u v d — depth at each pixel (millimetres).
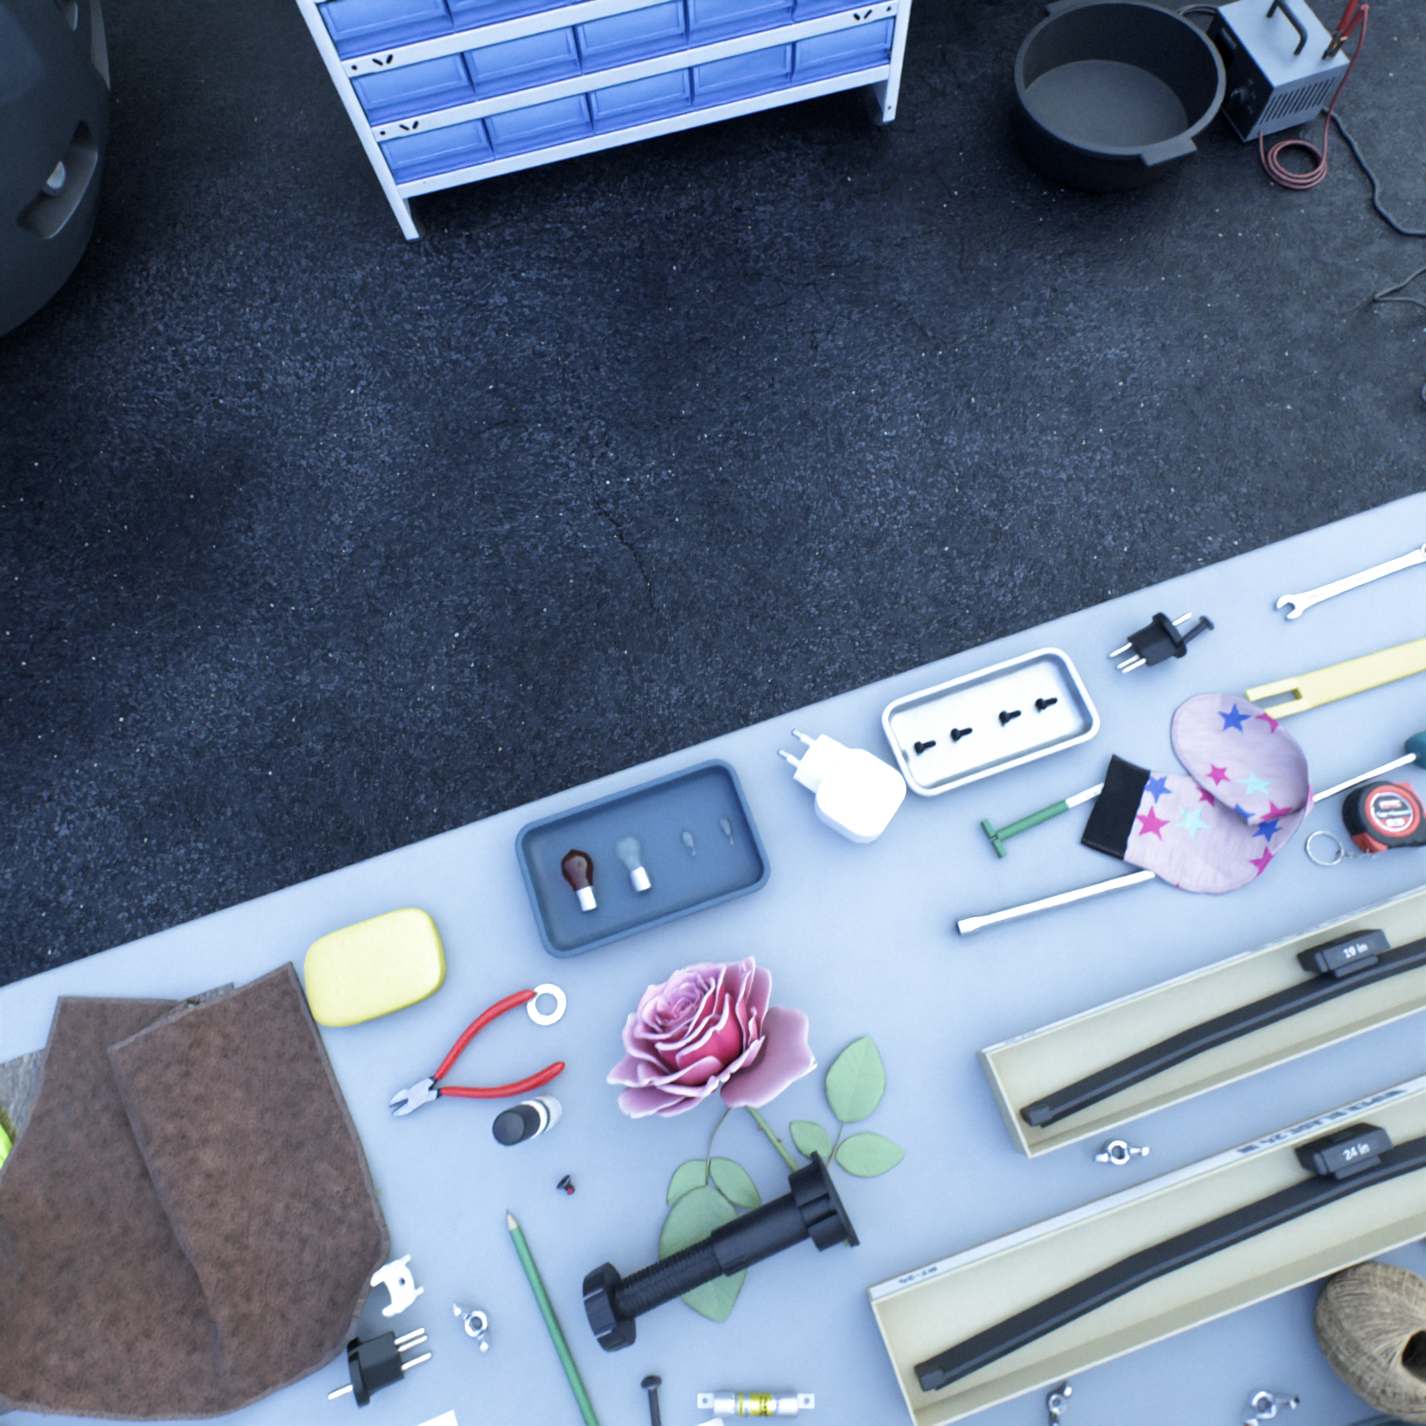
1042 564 1563
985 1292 610
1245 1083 640
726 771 705
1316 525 1559
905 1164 636
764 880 675
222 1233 619
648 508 1631
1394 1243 582
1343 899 672
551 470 1663
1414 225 1722
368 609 1601
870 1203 630
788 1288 618
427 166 1676
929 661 1523
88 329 1806
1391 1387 534
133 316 1810
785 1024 628
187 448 1715
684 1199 631
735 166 1843
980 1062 651
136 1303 599
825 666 1530
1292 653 728
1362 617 733
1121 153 1669
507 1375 611
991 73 1879
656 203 1826
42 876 1492
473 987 685
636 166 1855
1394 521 755
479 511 1646
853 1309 613
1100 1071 639
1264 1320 599
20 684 1593
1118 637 739
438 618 1590
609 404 1697
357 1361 587
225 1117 655
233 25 2026
